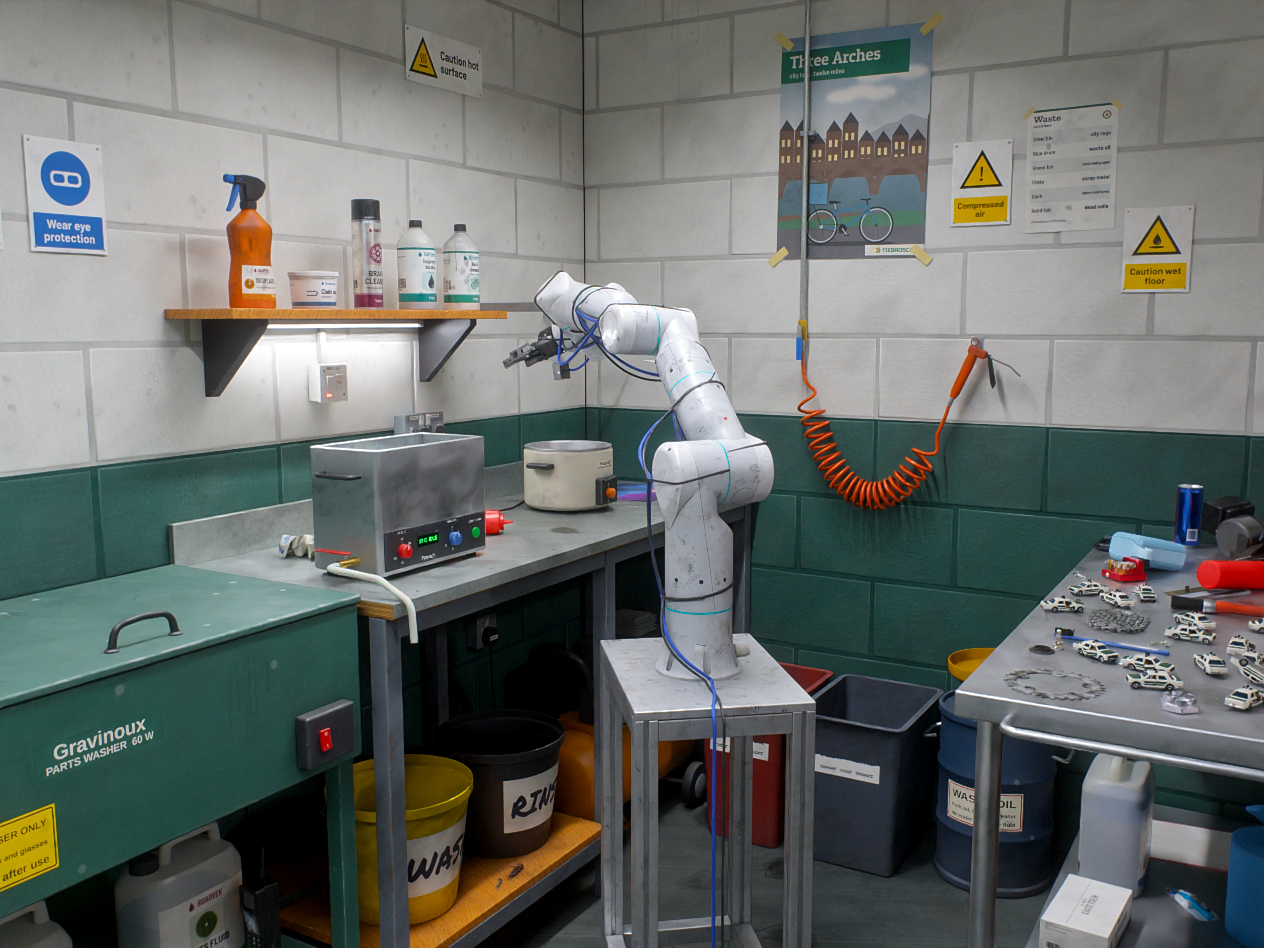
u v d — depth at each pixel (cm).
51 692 152.2
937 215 297.4
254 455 247.8
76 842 157.3
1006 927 263.6
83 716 156.9
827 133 309.3
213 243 234.9
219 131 234.4
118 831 162.9
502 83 313.0
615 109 342.4
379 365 279.2
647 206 340.5
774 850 302.1
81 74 207.6
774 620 335.2
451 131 296.4
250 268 225.3
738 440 207.2
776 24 313.4
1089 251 279.6
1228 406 268.1
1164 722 152.5
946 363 300.6
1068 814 298.2
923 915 269.0
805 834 195.6
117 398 218.4
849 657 324.5
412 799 249.7
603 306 234.8
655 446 348.9
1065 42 276.9
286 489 256.3
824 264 314.6
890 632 317.4
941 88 293.1
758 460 204.8
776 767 298.3
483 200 309.3
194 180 230.0
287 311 226.9
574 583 361.4
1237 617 206.1
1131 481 280.8
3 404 199.4
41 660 162.5
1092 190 277.4
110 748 160.8
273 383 251.2
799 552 328.7
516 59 317.7
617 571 361.4
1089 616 204.2
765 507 332.4
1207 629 198.2
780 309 322.8
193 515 235.2
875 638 319.8
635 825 190.3
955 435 301.6
